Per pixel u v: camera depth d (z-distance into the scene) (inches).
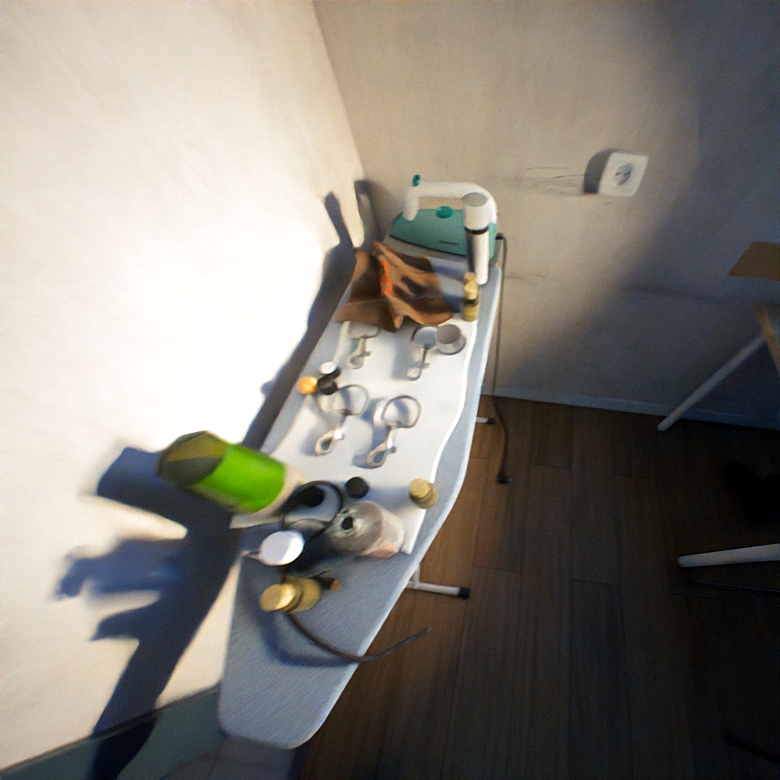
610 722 39.15
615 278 37.17
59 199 11.21
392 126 26.99
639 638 43.59
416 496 15.90
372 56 23.44
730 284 36.06
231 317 18.48
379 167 29.88
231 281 18.19
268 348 21.54
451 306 26.26
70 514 12.55
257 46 17.98
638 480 55.02
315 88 22.86
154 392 14.97
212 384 17.82
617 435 59.29
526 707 39.55
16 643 11.52
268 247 20.49
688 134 25.13
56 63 10.76
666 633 43.99
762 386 51.10
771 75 21.89
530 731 38.47
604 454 57.25
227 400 18.90
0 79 9.70
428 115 26.06
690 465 56.80
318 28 22.43
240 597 15.51
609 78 22.96
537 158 27.75
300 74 21.33
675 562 48.62
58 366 11.70
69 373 12.02
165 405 15.52
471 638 42.87
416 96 25.11
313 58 22.31
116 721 15.11
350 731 37.87
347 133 27.28
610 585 46.71
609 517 51.66
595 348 48.03
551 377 55.90
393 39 22.56
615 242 33.43
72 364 12.07
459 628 43.38
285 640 14.73
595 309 41.52
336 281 28.38
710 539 50.52
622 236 32.79
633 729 38.91
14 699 11.65
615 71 22.62
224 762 36.20
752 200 28.57
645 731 38.86
